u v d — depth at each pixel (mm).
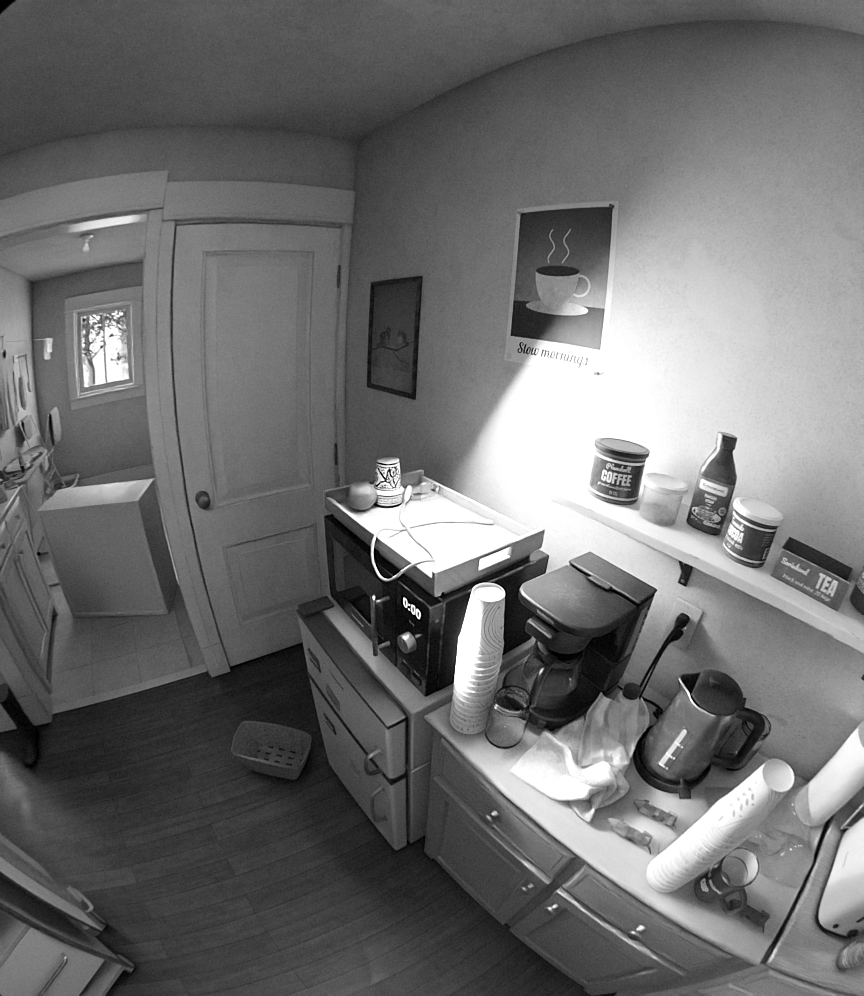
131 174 872
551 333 947
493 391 1142
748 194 489
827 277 435
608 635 806
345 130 1234
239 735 1434
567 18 467
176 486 1475
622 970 458
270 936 756
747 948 253
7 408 1964
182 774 1288
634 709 756
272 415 1670
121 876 753
